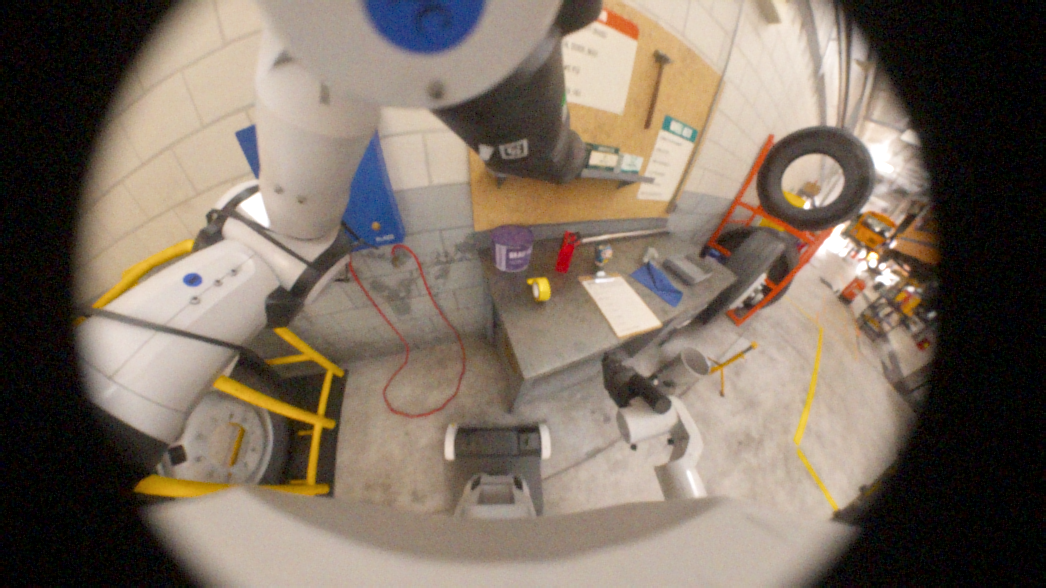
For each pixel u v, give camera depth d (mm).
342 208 132
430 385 1220
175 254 285
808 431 612
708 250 923
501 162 133
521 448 807
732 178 1191
